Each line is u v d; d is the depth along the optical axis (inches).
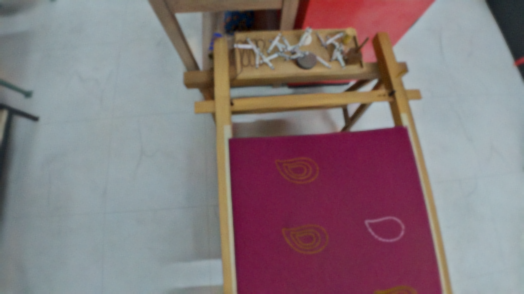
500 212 45.57
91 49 52.61
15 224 41.64
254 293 19.67
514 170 48.23
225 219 21.22
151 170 45.58
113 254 41.17
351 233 21.56
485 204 45.95
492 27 59.43
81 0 56.60
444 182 46.95
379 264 20.83
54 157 45.50
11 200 42.81
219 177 22.22
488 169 48.07
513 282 41.75
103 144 46.62
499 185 47.17
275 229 21.32
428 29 57.80
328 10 27.87
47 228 41.78
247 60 27.42
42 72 50.64
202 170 45.95
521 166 48.55
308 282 20.28
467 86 53.59
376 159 23.45
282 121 49.28
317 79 28.71
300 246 20.98
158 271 40.75
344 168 23.22
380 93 26.05
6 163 44.73
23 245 40.70
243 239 20.80
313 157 23.40
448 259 42.81
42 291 38.76
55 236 41.48
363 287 20.30
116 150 46.39
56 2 56.32
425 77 53.68
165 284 40.21
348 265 20.80
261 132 48.47
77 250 41.03
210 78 26.37
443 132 50.01
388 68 26.20
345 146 23.83
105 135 47.14
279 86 50.57
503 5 56.88
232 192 21.82
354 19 29.74
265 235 21.09
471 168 47.99
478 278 41.91
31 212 42.41
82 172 44.93
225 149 22.94
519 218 45.32
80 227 42.15
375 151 23.66
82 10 55.71
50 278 39.45
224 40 26.38
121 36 53.79
